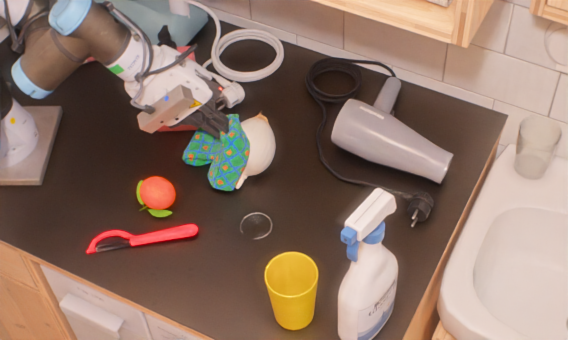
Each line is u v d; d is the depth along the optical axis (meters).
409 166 1.290
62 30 1.038
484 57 1.356
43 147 1.335
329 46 1.501
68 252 1.220
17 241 1.231
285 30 1.522
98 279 1.190
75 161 1.337
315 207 1.283
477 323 1.217
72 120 1.398
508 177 1.403
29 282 1.386
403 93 1.453
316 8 1.446
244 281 1.193
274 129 1.391
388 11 0.882
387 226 1.262
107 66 1.097
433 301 1.374
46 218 1.261
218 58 1.474
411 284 1.194
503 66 1.352
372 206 0.947
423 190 1.309
